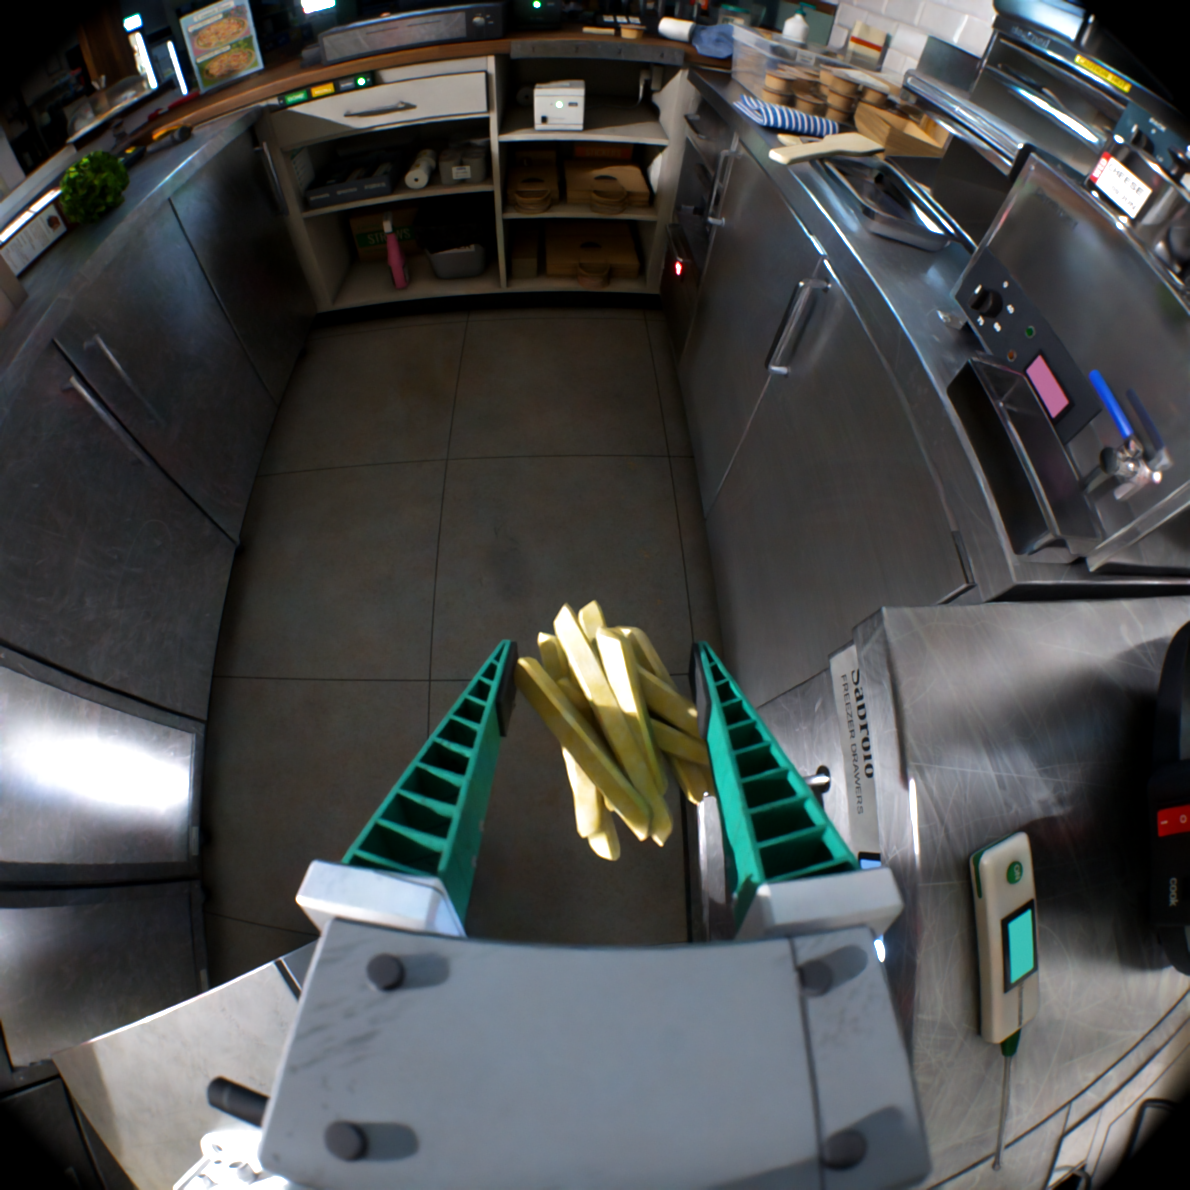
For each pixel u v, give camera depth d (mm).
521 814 1052
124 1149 172
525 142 1279
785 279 630
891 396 441
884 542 483
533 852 1024
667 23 730
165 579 814
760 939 69
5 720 402
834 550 590
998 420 291
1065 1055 158
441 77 787
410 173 1075
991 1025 168
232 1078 252
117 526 665
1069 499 289
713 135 785
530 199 1176
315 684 1125
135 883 620
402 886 87
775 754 127
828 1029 53
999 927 187
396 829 105
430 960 65
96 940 466
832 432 571
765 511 803
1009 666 263
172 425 797
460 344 1536
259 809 1006
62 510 524
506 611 1215
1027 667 263
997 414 291
